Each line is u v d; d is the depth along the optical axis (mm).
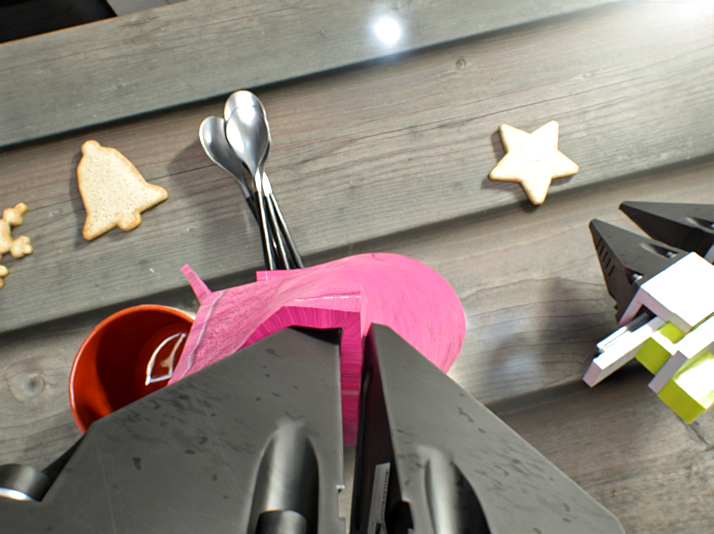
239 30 415
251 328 120
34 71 410
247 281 384
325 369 90
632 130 402
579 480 363
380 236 389
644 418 369
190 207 393
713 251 312
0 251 381
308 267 386
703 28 416
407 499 66
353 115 404
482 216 392
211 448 65
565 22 417
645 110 405
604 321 380
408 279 225
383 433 82
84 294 382
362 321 109
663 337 273
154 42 414
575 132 402
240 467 63
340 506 360
